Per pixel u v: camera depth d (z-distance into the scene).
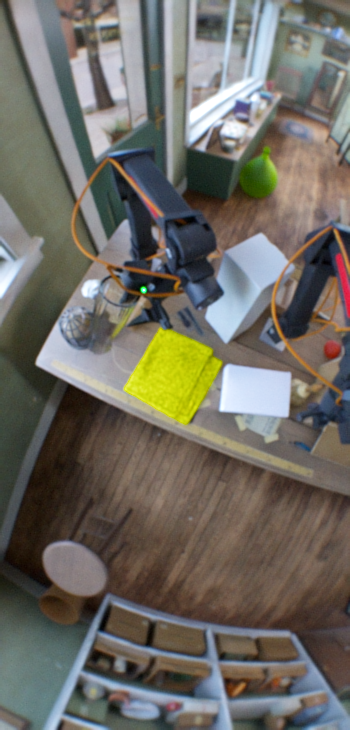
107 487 1.485
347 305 0.362
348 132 1.996
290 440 0.683
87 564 0.799
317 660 0.655
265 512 1.436
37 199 0.714
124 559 1.354
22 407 1.206
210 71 3.785
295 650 0.837
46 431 1.558
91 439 1.561
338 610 1.129
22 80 0.299
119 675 0.621
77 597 1.084
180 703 0.389
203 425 0.697
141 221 0.554
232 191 2.105
